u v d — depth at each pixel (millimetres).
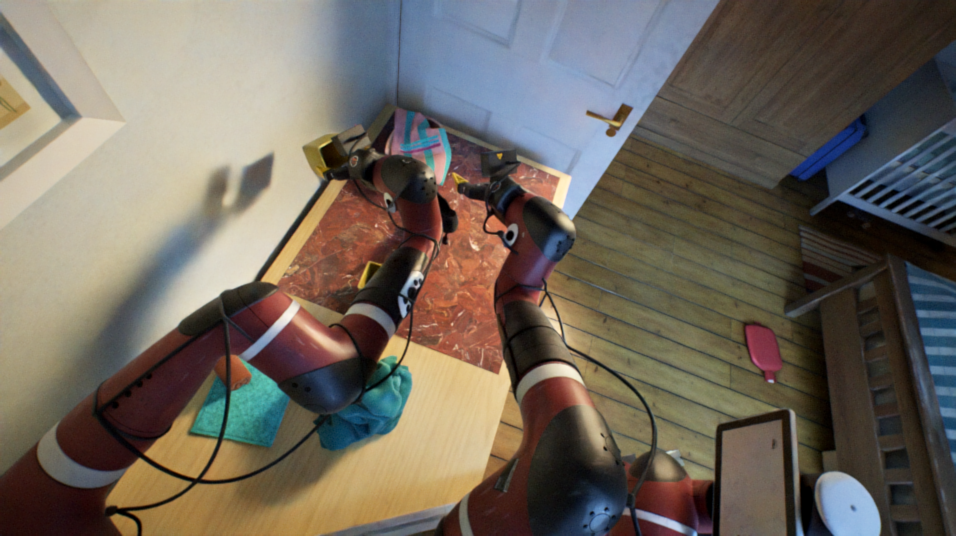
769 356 2300
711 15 2295
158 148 708
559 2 1252
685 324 2342
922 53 2148
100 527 569
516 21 1343
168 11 630
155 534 871
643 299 2362
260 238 1140
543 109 1561
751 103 2606
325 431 952
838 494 517
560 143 1672
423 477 1021
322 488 968
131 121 641
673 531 671
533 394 502
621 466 418
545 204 735
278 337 566
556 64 1417
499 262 1351
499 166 820
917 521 1544
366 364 647
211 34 723
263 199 1080
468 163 1521
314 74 1085
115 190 660
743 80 2516
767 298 2555
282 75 957
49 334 646
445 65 1553
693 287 2477
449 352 1178
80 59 508
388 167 842
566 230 707
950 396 1690
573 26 1307
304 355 582
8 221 500
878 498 1683
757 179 3012
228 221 973
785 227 2890
